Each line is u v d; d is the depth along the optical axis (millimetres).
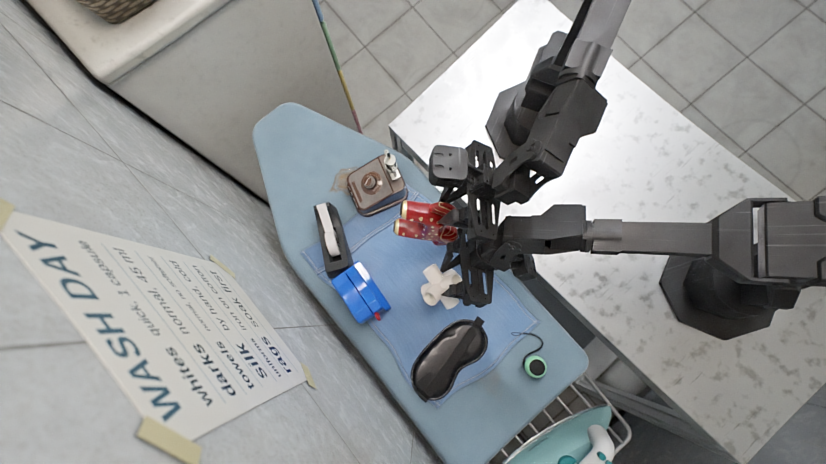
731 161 905
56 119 500
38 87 531
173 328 361
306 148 952
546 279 873
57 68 649
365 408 685
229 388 366
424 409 854
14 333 238
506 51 958
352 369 796
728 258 503
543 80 769
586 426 811
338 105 1272
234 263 642
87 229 371
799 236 487
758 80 1845
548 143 469
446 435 845
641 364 842
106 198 446
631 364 864
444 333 868
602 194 900
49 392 228
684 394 832
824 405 1044
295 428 421
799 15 1884
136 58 750
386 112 1866
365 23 1935
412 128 934
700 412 827
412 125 935
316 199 932
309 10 922
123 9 727
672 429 998
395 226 711
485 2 1938
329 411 534
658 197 896
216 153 1074
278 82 1023
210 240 627
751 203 510
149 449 252
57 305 277
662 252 529
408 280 896
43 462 202
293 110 967
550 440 816
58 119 504
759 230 521
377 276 899
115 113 720
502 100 930
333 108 1266
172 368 320
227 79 915
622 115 927
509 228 579
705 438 864
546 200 900
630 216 891
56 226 336
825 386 1089
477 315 880
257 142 956
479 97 942
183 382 319
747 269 497
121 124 699
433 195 927
